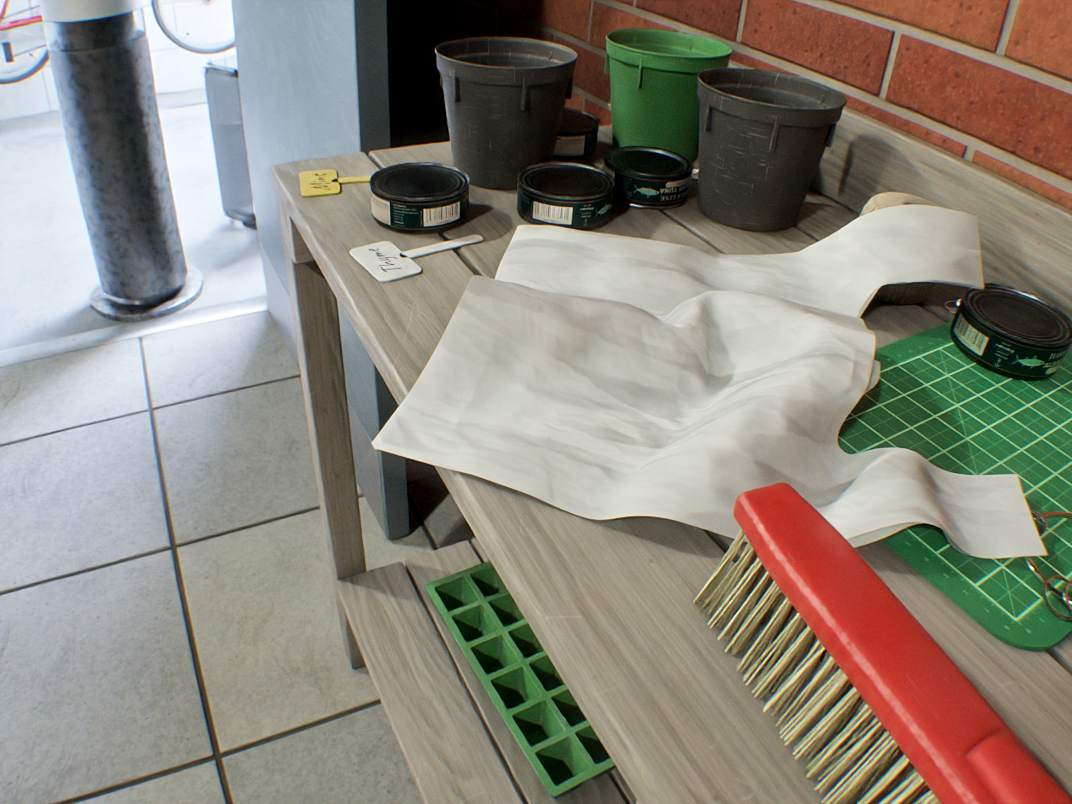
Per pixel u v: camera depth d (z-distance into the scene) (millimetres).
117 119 1724
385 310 545
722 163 664
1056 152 578
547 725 899
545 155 730
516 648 949
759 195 665
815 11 765
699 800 276
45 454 1559
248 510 1476
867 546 386
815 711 287
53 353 1858
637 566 369
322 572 1367
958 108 650
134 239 1902
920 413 478
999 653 333
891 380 506
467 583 1033
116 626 1235
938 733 235
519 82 658
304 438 1657
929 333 561
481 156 712
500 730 910
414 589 1076
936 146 659
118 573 1326
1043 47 561
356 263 600
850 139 728
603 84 1153
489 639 959
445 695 944
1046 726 302
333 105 1057
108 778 1021
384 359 499
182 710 1124
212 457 1590
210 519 1450
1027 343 499
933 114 675
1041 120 582
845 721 294
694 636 338
